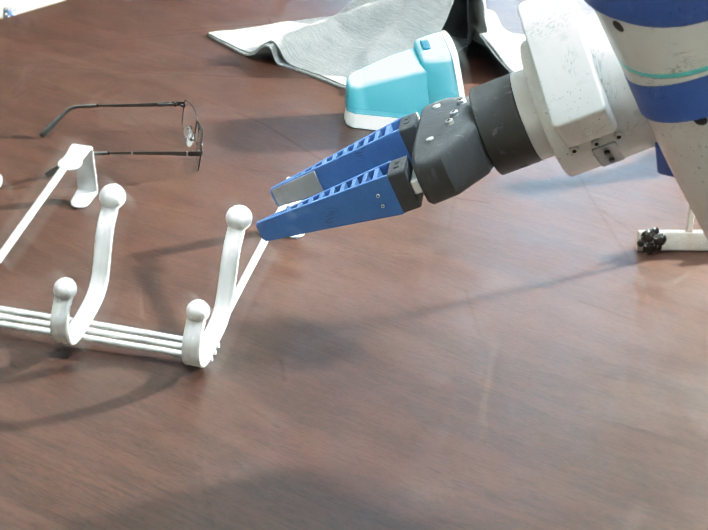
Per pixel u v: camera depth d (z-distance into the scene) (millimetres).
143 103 1542
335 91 1685
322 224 1097
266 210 1389
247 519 963
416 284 1270
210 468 1012
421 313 1224
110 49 1775
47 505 966
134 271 1266
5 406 1068
